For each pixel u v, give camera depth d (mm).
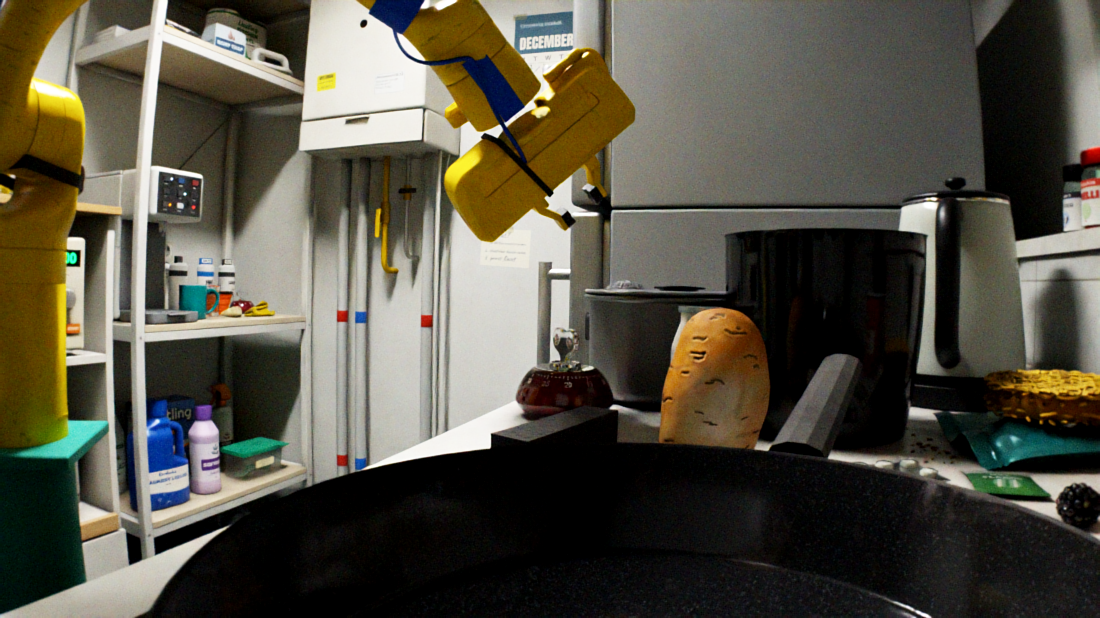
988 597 159
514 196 594
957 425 443
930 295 580
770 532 232
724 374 355
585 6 960
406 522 218
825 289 429
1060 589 136
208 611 129
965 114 763
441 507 229
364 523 205
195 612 124
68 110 498
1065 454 334
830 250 428
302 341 1962
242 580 150
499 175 585
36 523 458
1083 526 247
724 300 567
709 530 242
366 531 204
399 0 492
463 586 213
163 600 113
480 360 1822
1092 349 501
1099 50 632
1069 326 552
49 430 480
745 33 873
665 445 259
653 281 917
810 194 840
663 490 252
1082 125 705
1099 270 492
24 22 432
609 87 591
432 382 1877
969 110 761
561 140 592
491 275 1815
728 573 222
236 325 1676
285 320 1867
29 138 461
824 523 221
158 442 1475
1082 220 576
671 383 377
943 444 428
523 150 585
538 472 252
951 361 530
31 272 468
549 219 1756
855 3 816
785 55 853
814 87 838
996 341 541
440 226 1876
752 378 355
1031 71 859
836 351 428
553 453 257
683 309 495
